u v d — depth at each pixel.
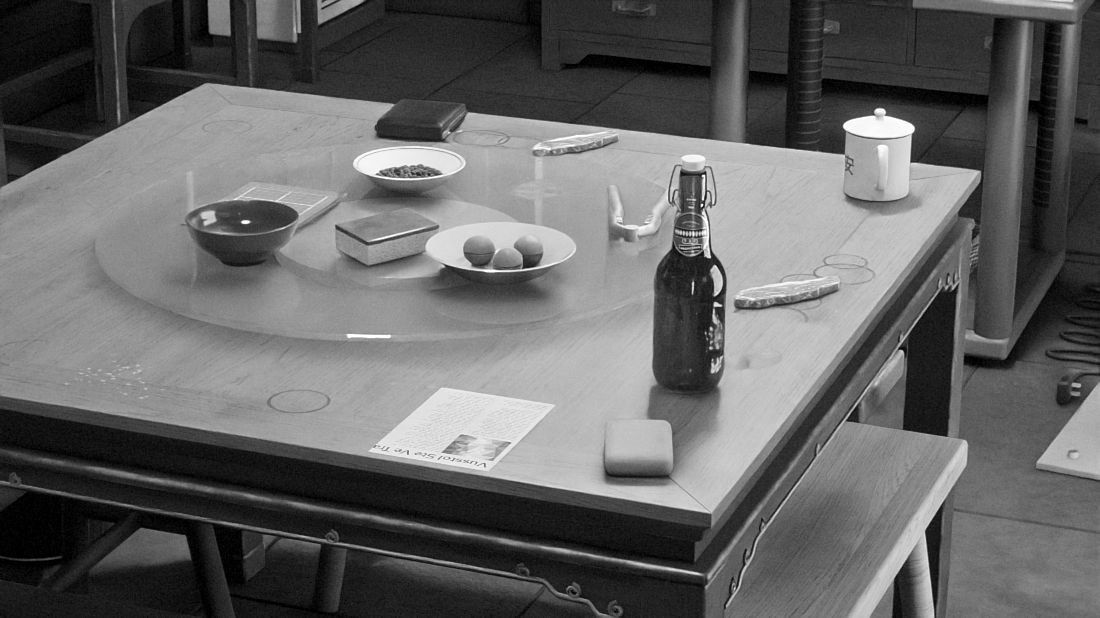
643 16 6.636
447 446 2.493
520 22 7.270
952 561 4.014
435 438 2.511
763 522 2.554
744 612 2.841
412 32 7.163
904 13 6.376
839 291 2.916
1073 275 5.282
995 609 3.859
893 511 3.093
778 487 2.579
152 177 3.311
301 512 2.522
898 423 4.536
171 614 2.829
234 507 2.556
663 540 2.405
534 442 2.505
